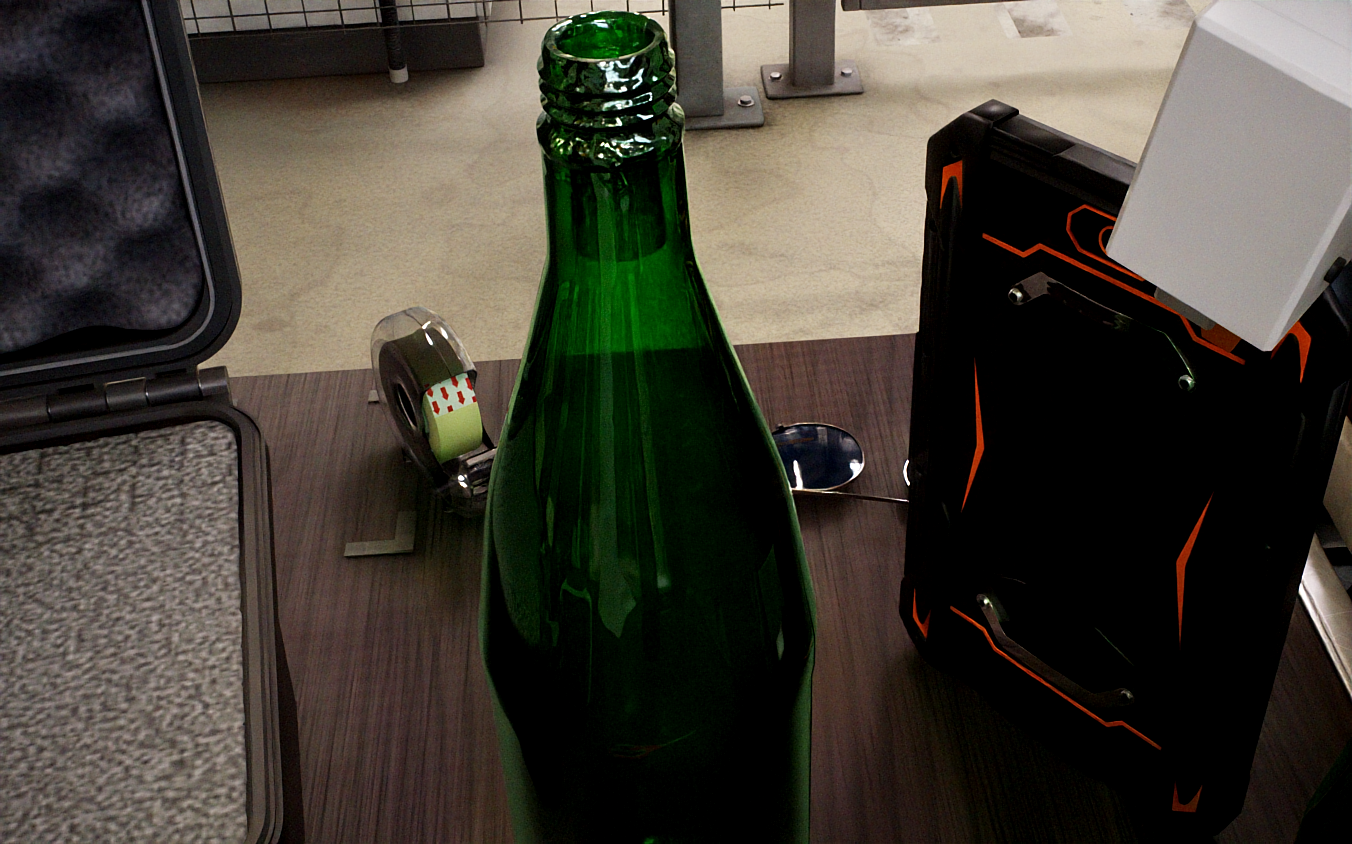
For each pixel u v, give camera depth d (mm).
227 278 535
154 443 526
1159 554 491
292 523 686
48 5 491
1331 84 304
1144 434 472
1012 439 518
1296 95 309
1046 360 489
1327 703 589
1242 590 470
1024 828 551
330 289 2002
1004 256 484
